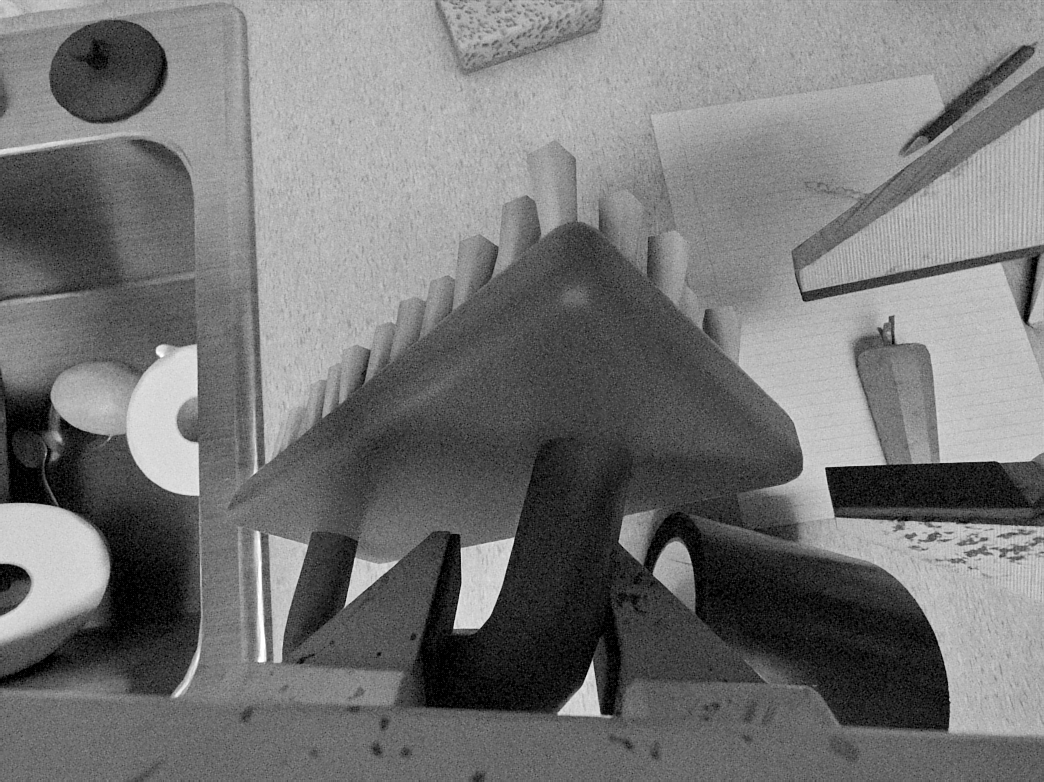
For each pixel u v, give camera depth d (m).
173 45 0.343
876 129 0.317
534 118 0.327
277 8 0.350
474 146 0.324
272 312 0.306
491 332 0.058
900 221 0.059
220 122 0.330
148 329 0.508
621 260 0.056
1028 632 0.259
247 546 0.275
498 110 0.329
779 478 0.078
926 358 0.258
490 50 0.322
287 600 0.273
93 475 0.480
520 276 0.056
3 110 0.337
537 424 0.072
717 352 0.068
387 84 0.335
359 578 0.274
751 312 0.296
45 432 0.488
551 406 0.067
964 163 0.054
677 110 0.325
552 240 0.054
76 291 0.517
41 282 0.494
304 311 0.305
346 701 0.053
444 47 0.340
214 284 0.308
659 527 0.258
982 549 0.074
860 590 0.190
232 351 0.299
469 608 0.269
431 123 0.328
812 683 0.170
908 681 0.170
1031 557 0.071
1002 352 0.287
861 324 0.293
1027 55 0.314
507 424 0.073
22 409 0.495
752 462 0.074
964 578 0.265
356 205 0.318
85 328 0.510
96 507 0.474
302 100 0.335
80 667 0.367
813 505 0.274
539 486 0.072
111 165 0.356
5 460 0.443
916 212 0.058
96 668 0.360
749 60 0.330
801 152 0.316
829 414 0.283
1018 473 0.078
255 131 0.331
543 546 0.067
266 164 0.326
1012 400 0.281
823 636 0.175
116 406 0.432
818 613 0.180
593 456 0.072
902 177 0.065
